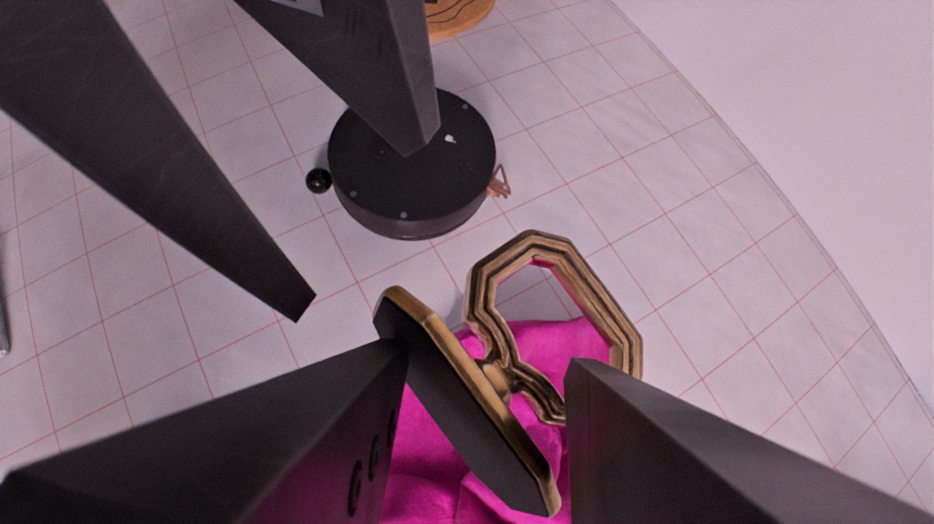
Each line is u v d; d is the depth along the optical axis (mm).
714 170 451
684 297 394
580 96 470
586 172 434
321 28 90
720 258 412
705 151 460
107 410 314
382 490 98
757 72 415
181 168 55
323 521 51
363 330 359
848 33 319
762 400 364
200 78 440
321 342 352
